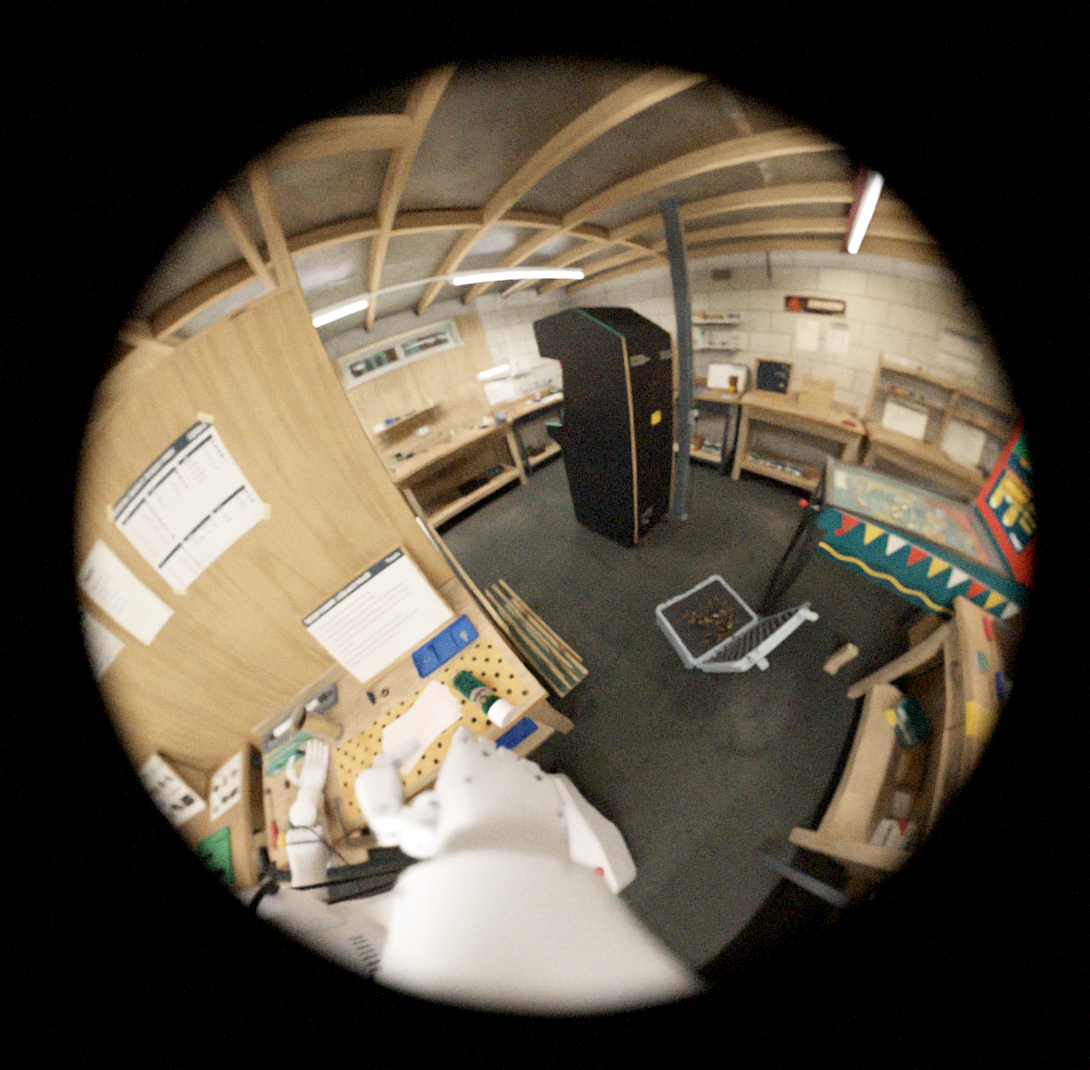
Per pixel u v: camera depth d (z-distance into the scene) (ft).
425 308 5.981
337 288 2.825
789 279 3.558
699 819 2.053
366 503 1.975
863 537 1.981
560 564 6.796
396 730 1.714
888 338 2.336
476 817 0.212
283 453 1.318
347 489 1.809
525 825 0.233
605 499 6.129
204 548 0.977
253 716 1.450
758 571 5.012
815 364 4.575
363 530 2.038
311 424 1.401
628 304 8.066
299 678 1.880
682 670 3.992
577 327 3.652
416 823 0.185
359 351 5.935
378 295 4.073
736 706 3.181
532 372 10.460
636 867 1.645
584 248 4.619
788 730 2.512
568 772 3.114
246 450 1.086
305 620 1.744
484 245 3.650
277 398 1.129
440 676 2.140
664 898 1.251
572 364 4.308
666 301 6.940
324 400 1.399
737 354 6.427
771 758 2.320
